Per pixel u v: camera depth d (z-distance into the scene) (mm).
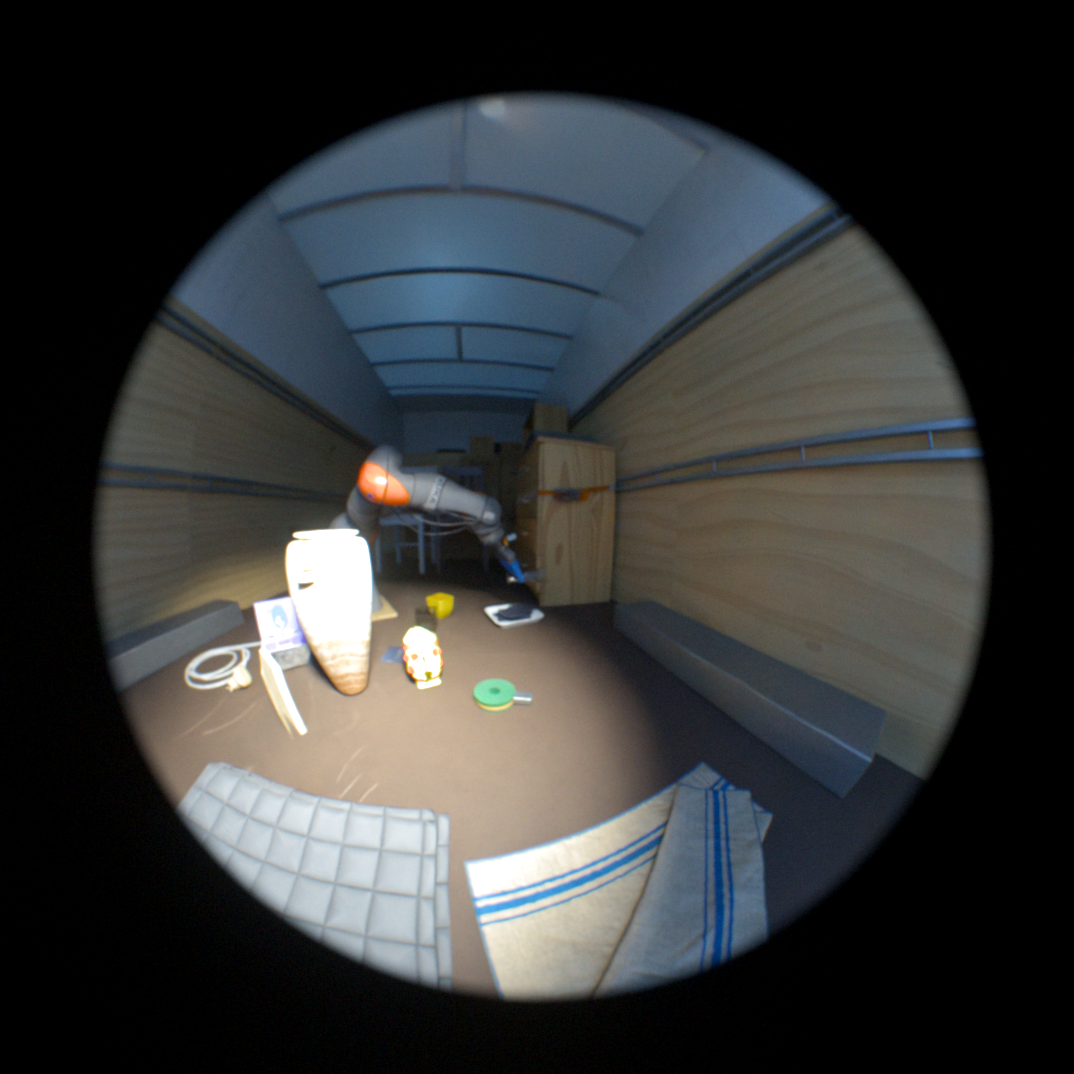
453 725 429
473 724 441
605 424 1378
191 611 345
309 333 845
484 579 1737
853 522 265
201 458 391
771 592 483
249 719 231
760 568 522
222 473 527
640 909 80
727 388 558
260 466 785
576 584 1259
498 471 2709
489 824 219
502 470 2722
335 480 1663
